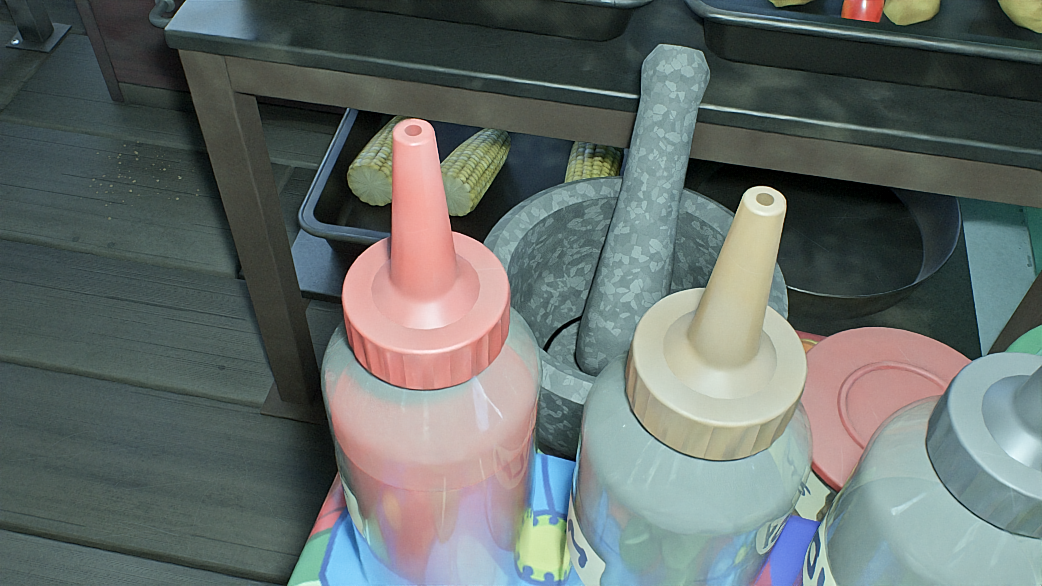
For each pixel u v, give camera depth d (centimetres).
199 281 98.8
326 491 83.7
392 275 24.7
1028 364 24.3
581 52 57.7
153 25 106.7
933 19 60.3
